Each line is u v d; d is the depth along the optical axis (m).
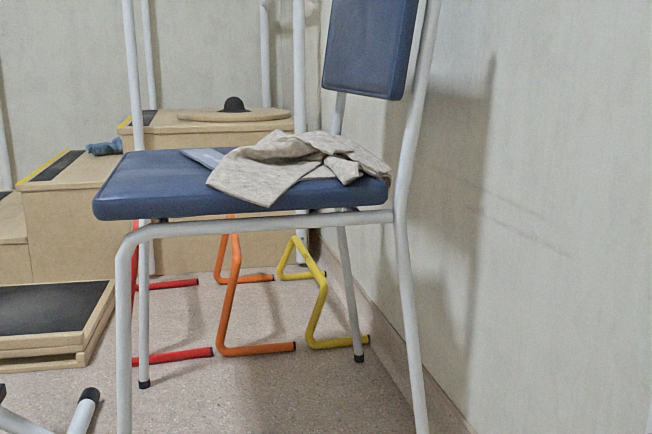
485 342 0.806
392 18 0.707
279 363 1.209
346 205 0.723
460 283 0.872
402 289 0.778
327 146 0.783
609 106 0.540
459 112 0.841
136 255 1.149
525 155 0.681
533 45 0.652
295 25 1.585
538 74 0.646
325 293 1.253
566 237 0.615
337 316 1.435
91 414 0.999
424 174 0.982
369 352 1.256
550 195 0.638
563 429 0.641
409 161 0.727
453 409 0.913
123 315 0.690
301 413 1.035
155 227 0.674
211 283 1.651
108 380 1.143
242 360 1.221
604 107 0.547
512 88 0.700
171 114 2.006
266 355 1.242
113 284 1.513
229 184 0.691
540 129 0.649
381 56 0.736
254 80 2.376
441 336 0.953
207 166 0.808
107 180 0.755
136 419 1.017
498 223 0.752
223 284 1.640
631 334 0.530
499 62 0.725
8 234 1.612
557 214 0.628
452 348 0.914
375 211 0.740
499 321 0.764
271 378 1.151
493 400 0.793
